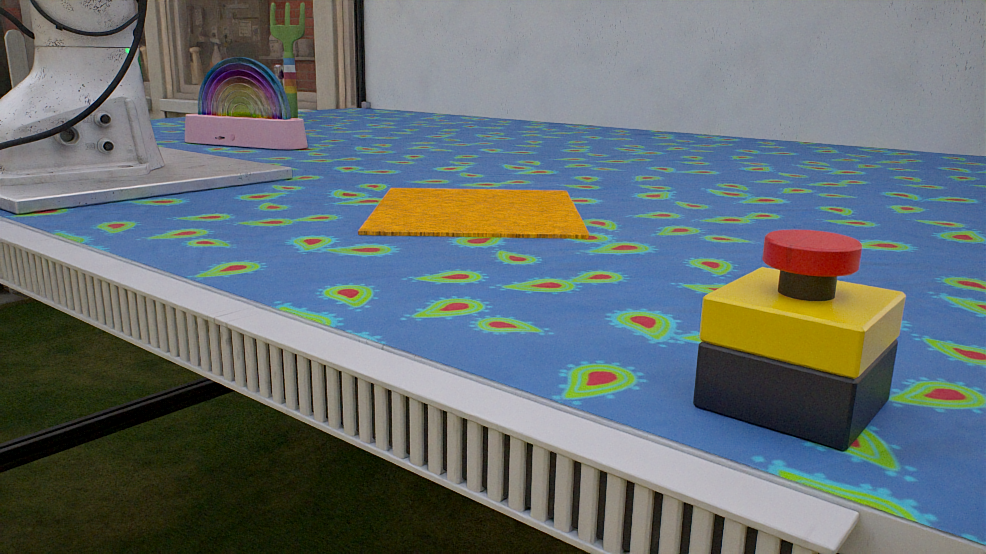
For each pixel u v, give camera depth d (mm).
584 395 380
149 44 3149
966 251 679
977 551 270
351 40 2530
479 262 619
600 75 1796
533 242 687
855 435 336
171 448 2141
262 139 1298
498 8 1930
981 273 610
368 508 1875
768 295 355
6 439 2176
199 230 713
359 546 1730
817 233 363
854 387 321
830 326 322
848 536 297
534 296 534
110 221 744
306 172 1061
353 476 2015
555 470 346
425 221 746
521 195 892
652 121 1731
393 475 2022
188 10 3019
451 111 2092
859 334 315
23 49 3183
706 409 366
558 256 641
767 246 352
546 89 1889
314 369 438
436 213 785
